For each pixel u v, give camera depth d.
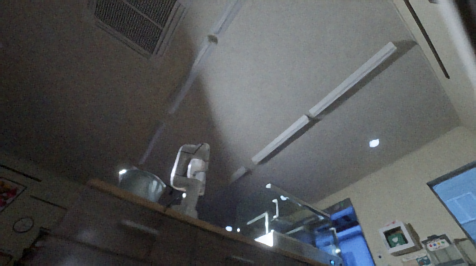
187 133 2.934
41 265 0.441
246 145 3.043
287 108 2.564
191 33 2.002
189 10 1.859
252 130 2.839
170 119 2.771
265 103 2.530
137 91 2.488
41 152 3.423
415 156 2.923
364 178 3.452
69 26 1.973
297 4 1.786
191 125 2.827
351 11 1.793
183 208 0.873
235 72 2.270
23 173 3.496
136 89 2.469
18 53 2.181
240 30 1.966
